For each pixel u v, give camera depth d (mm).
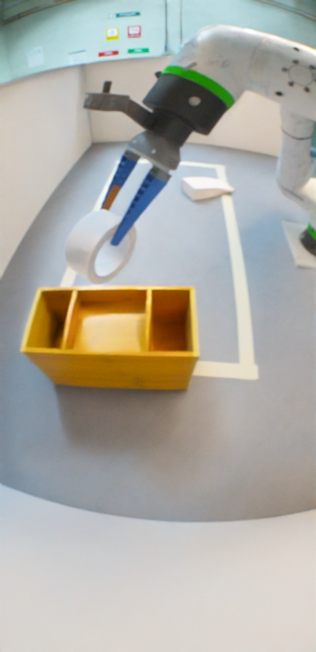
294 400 601
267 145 1325
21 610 66
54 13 880
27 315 738
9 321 728
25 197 878
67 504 479
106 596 121
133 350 509
